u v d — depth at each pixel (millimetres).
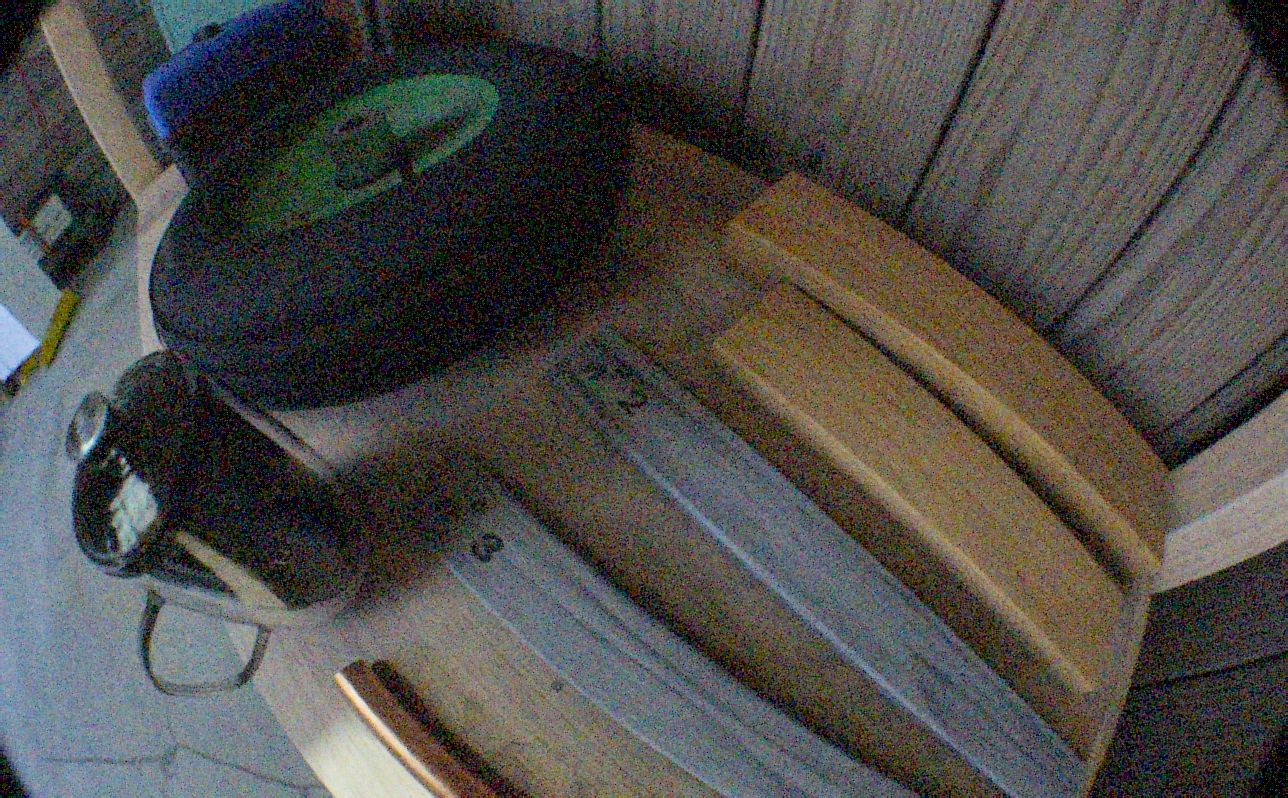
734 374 240
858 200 350
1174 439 219
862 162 321
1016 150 218
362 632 180
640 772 160
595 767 160
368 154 242
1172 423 220
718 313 274
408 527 207
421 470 221
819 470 228
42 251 523
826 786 144
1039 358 226
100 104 244
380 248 171
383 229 173
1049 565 180
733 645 188
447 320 197
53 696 216
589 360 237
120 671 296
